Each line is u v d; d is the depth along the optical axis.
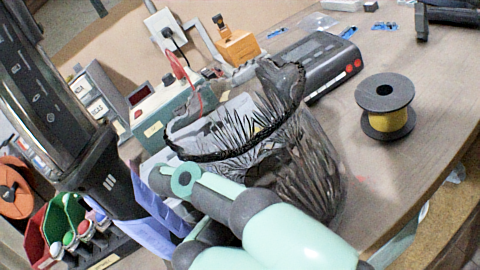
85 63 0.614
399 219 0.199
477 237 0.647
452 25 0.357
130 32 0.630
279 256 0.060
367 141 0.284
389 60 0.374
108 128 0.167
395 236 0.267
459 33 0.331
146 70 0.692
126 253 0.312
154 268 0.281
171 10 0.646
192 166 0.096
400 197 0.213
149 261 0.293
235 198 0.082
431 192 0.212
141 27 0.636
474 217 0.714
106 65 0.642
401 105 0.236
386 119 0.263
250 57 0.507
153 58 0.685
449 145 0.217
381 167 0.250
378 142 0.275
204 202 0.087
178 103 0.455
